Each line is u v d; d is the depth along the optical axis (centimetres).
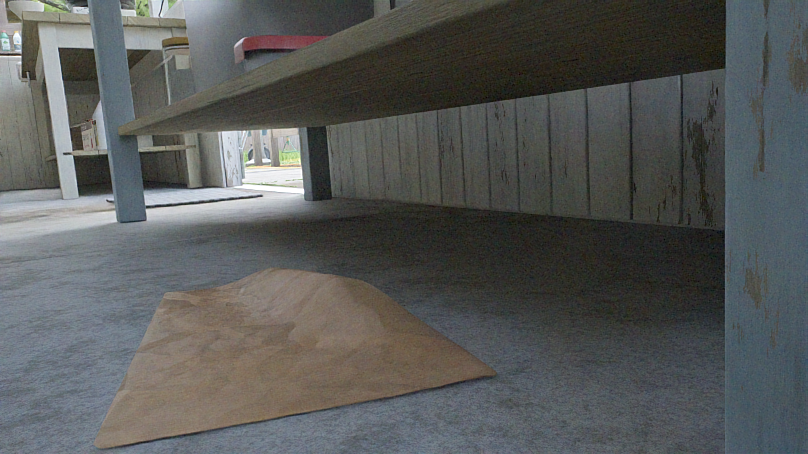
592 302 50.5
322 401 33.7
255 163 634.6
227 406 34.2
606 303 50.0
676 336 41.1
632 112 88.0
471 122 119.1
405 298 55.9
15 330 54.0
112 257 92.0
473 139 119.2
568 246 76.1
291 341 44.8
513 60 50.2
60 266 86.9
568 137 98.7
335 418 32.1
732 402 19.4
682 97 81.3
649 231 83.1
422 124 133.4
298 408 33.1
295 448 29.1
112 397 37.0
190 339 47.3
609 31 39.3
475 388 34.7
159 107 366.7
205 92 74.3
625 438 28.0
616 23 36.1
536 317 47.4
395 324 43.1
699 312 46.0
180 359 42.8
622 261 65.4
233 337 47.1
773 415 18.3
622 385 33.8
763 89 17.4
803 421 17.6
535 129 104.7
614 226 89.4
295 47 80.3
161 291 65.9
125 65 140.2
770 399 18.4
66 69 378.4
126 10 280.6
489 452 27.5
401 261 73.6
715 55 57.0
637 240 77.0
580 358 38.2
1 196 333.4
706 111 78.6
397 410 32.5
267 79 56.1
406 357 39.3
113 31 138.4
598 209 95.4
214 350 44.2
